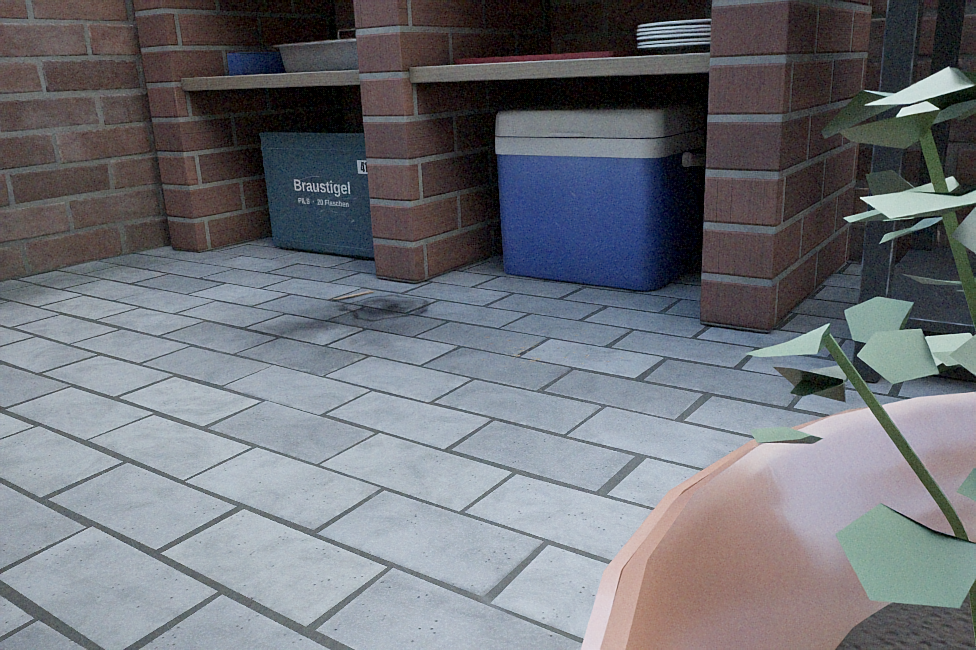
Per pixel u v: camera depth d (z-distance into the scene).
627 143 1.495
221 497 0.865
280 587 0.705
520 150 1.629
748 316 1.306
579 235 1.610
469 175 1.793
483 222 1.862
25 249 1.911
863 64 1.590
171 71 1.962
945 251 1.375
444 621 0.652
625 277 1.578
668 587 0.191
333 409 1.081
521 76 1.446
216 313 1.550
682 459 0.900
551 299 1.547
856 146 1.641
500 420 1.026
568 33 1.967
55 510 0.853
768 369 1.154
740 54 1.205
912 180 1.631
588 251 1.608
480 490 0.853
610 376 1.155
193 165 2.045
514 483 0.865
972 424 0.277
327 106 2.385
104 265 1.999
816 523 0.246
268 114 2.214
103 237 2.061
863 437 0.266
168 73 1.970
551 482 0.867
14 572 0.745
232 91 2.109
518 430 0.993
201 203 2.079
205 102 2.048
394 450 0.951
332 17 2.353
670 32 1.385
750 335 1.299
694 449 0.922
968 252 1.361
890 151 1.001
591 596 0.674
